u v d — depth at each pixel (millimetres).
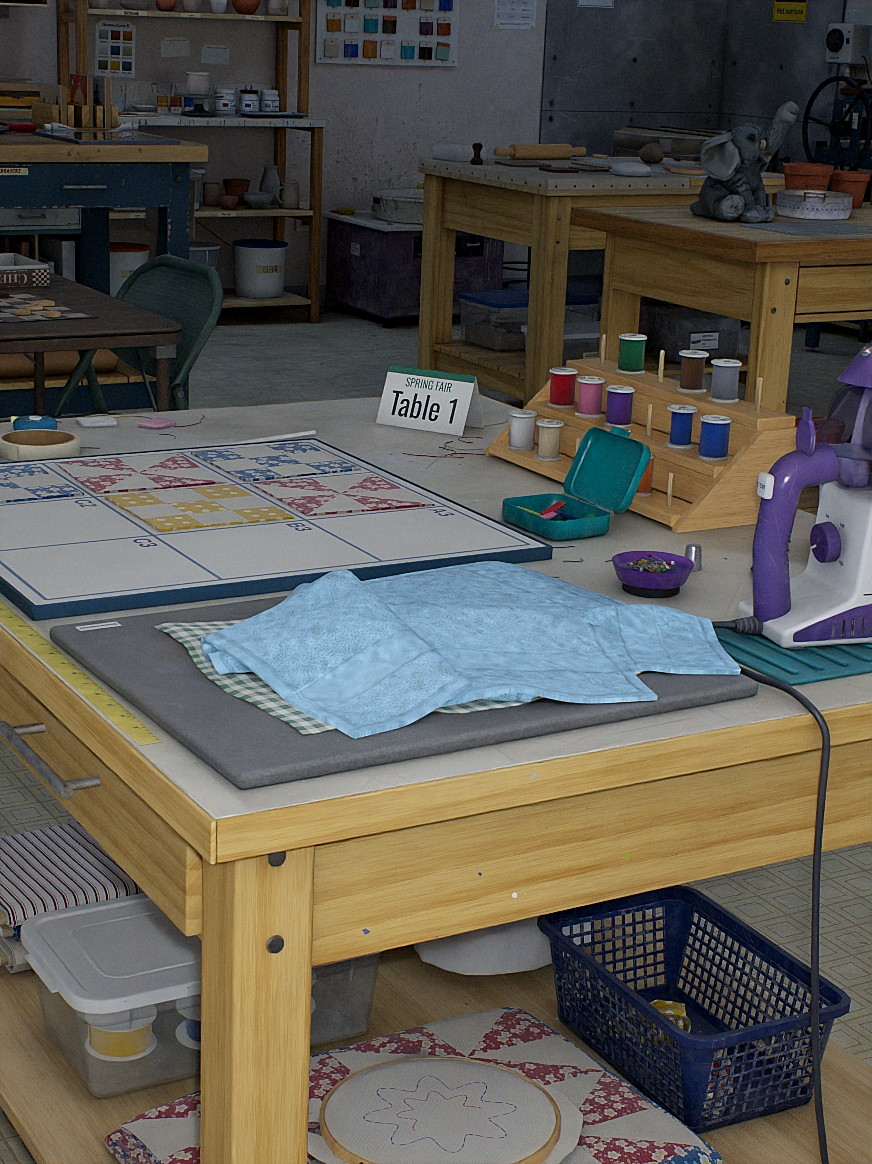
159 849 1402
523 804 1350
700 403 2070
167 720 1367
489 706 1410
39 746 1624
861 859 3175
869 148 7719
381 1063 1875
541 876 1454
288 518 1907
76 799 1554
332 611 1469
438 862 1403
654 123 9316
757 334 4176
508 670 1456
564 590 1692
